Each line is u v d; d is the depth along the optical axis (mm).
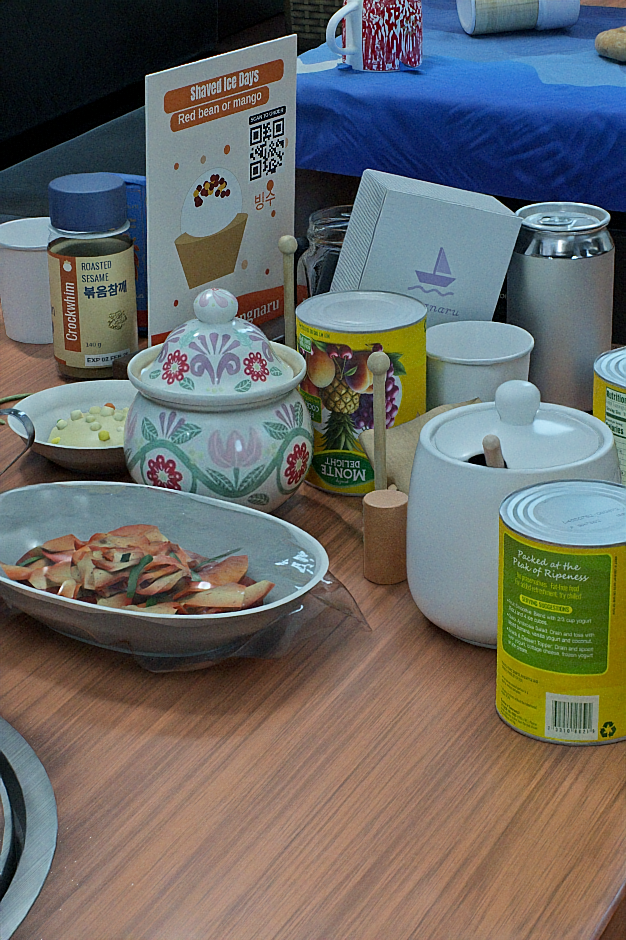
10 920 908
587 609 1005
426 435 1119
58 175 3034
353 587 1192
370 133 2257
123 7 3359
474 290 1380
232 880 934
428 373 1325
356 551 1234
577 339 1389
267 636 1141
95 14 3290
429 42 2461
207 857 951
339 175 2572
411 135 2240
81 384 1408
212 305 1227
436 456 1095
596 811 980
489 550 1085
